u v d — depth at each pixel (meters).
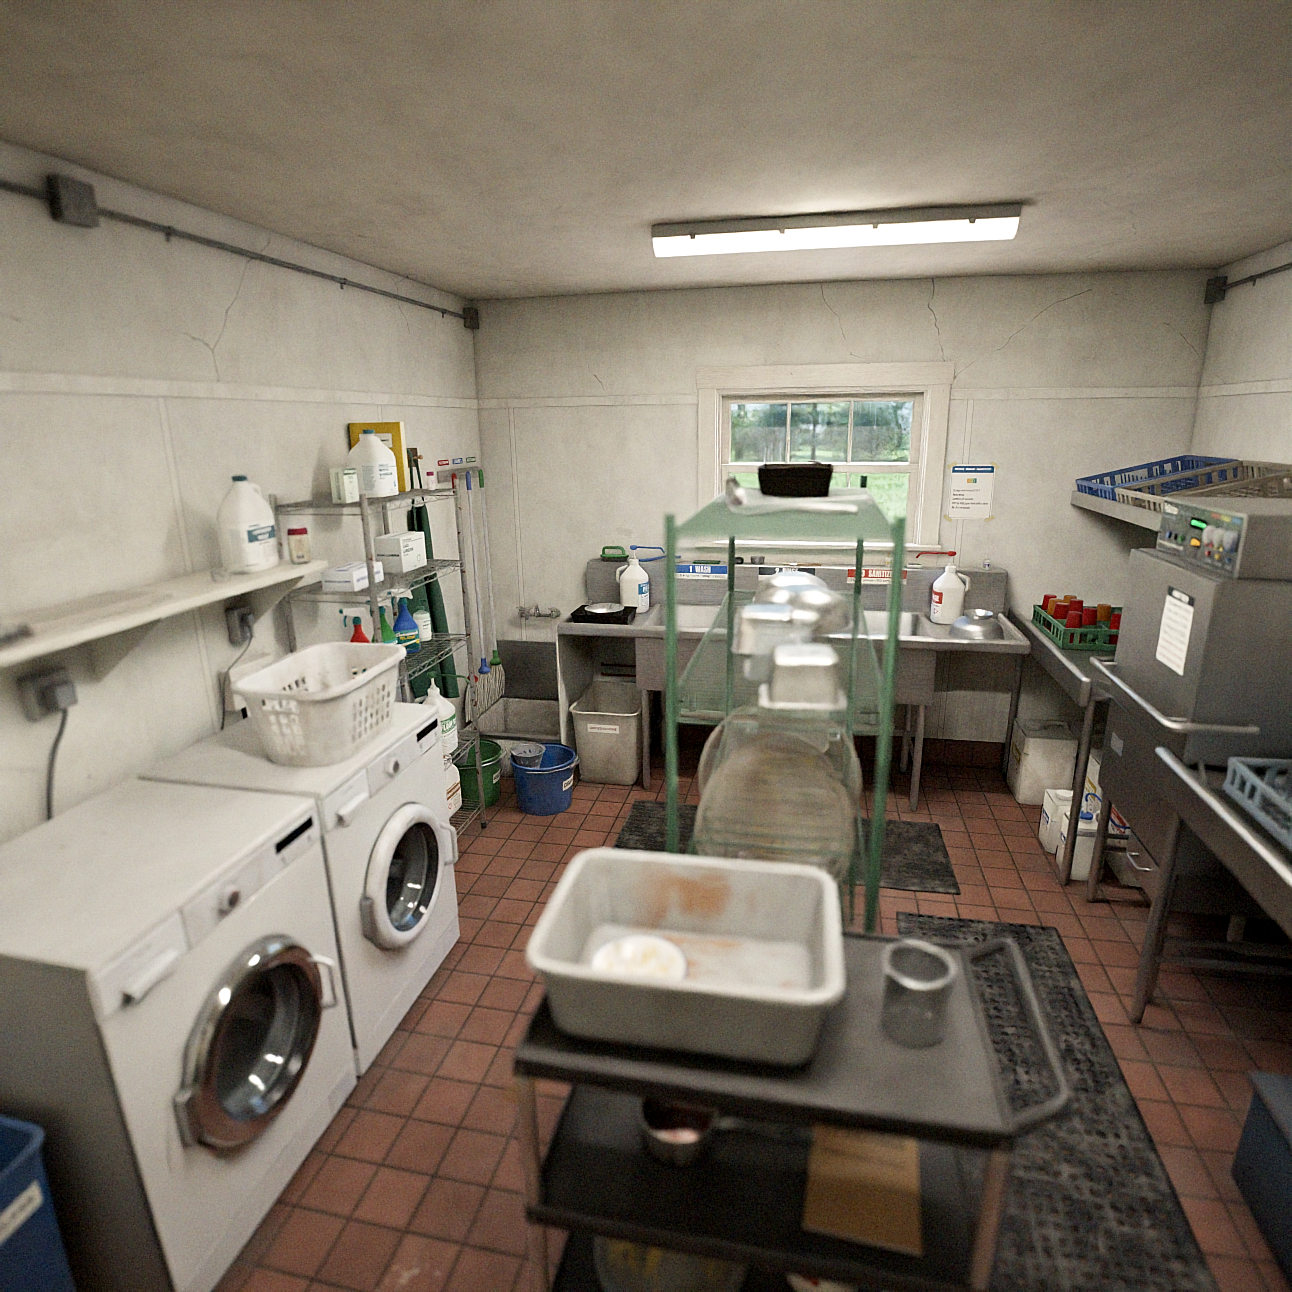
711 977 1.492
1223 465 3.161
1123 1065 2.294
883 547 4.085
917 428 4.032
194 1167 1.633
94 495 2.054
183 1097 1.568
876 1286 1.271
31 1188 1.403
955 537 4.047
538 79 1.542
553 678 4.743
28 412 1.862
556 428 4.333
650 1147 1.489
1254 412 3.159
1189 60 1.459
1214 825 1.926
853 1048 1.316
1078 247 3.082
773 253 3.180
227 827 1.860
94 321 2.024
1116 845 3.275
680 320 4.043
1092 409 3.753
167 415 2.279
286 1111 1.938
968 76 1.543
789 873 1.545
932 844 3.550
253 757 2.262
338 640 3.184
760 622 1.978
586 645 4.526
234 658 2.601
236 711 2.621
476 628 4.514
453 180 2.171
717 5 1.273
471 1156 2.046
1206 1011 2.495
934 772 4.282
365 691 2.272
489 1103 2.211
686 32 1.362
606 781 4.203
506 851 3.550
